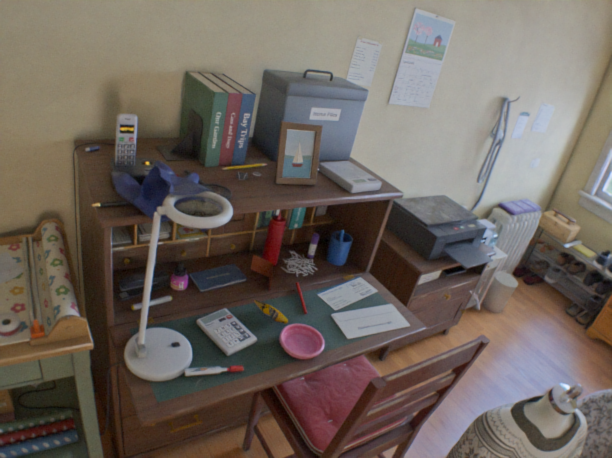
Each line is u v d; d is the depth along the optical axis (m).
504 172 2.816
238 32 1.391
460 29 1.920
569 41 2.472
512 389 2.259
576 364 2.557
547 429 1.084
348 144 1.553
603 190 3.184
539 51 2.347
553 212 3.276
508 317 2.873
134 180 1.007
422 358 2.347
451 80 2.069
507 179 2.888
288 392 1.359
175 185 0.946
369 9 1.609
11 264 1.165
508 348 2.573
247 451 1.648
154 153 1.278
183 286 1.284
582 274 3.320
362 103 1.487
